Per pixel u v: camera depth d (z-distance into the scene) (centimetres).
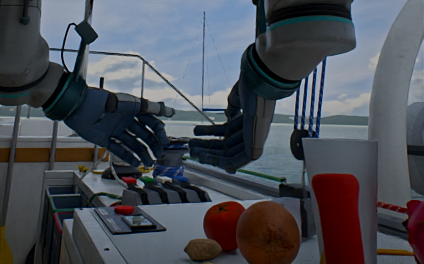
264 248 45.7
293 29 35.1
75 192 146.5
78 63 50.9
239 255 53.5
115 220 68.9
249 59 41.2
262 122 42.6
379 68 110.4
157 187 94.7
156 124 58.2
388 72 107.7
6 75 46.0
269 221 46.8
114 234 61.5
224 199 116.8
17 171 235.9
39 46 50.2
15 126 237.2
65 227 84.6
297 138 99.2
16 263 224.5
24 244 228.1
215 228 54.2
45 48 50.2
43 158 241.2
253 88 40.9
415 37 111.9
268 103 41.9
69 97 50.0
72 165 247.2
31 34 49.9
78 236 70.3
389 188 97.8
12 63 47.2
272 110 43.1
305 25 34.7
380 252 55.2
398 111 103.0
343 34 34.6
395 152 99.8
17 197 232.6
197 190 93.8
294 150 99.7
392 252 55.2
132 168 154.5
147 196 88.2
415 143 167.1
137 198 87.8
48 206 135.4
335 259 34.0
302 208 61.8
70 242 75.4
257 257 46.1
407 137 171.7
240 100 44.3
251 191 112.9
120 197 112.1
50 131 329.6
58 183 168.7
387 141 100.8
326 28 34.4
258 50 40.2
